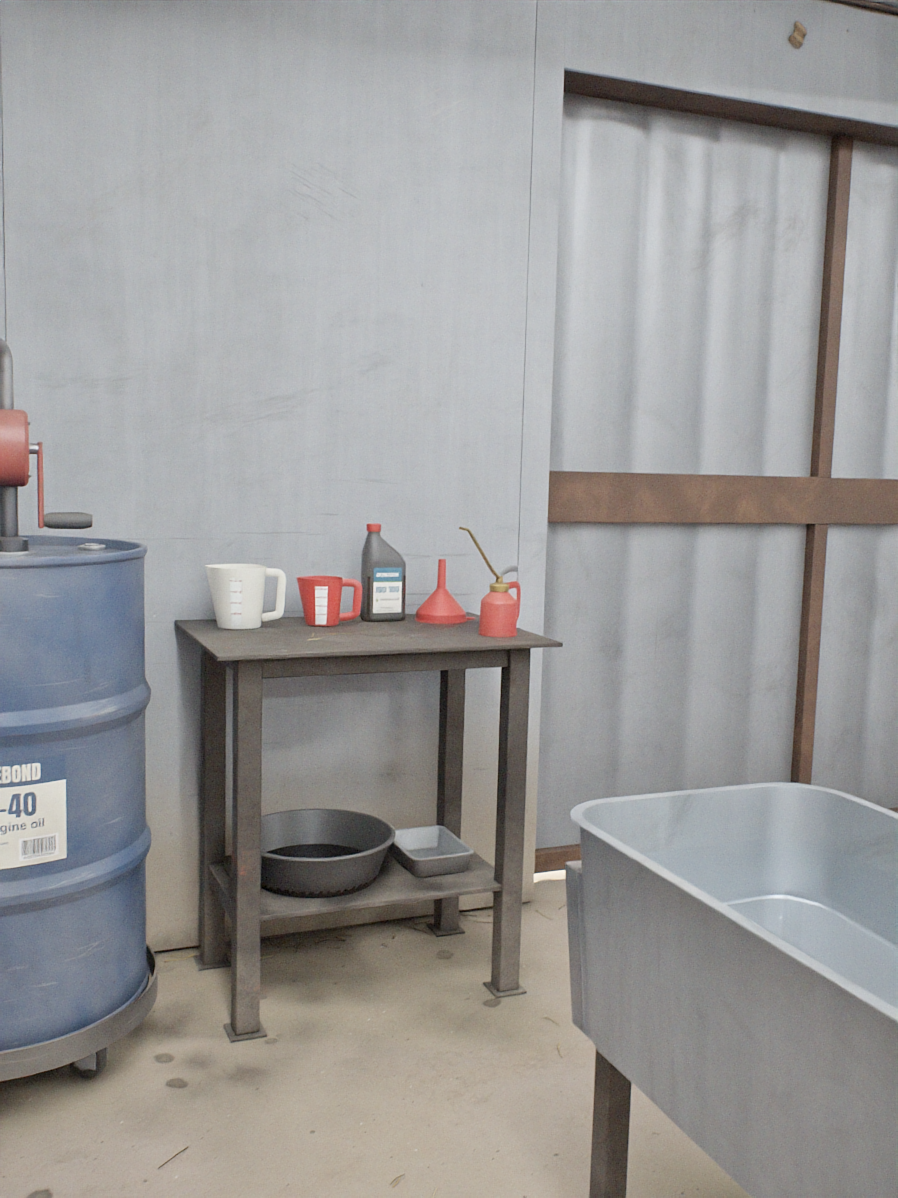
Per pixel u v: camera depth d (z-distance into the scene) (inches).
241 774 90.10
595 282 124.02
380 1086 86.16
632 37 114.73
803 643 139.49
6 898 77.45
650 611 131.65
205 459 103.74
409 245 108.56
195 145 100.19
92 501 100.48
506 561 116.34
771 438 135.82
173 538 103.50
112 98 97.20
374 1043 92.47
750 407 133.49
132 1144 78.10
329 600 102.17
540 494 116.89
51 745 78.37
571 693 128.99
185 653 105.15
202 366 102.66
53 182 96.25
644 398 128.39
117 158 97.92
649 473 127.62
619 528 128.79
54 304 97.41
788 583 138.58
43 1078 86.01
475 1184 74.78
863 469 140.82
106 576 80.74
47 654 77.52
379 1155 77.62
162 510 102.84
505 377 113.89
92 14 95.84
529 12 110.31
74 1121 80.60
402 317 109.14
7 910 77.77
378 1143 78.98
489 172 110.71
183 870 107.50
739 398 132.77
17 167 95.08
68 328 98.05
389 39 105.51
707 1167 77.27
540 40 111.06
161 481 102.50
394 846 106.25
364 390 108.59
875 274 137.99
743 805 68.88
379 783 113.97
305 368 106.20
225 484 104.69
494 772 118.70
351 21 104.01
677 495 129.31
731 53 119.19
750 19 119.56
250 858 91.20
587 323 124.25
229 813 108.53
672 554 131.85
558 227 121.61
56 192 96.43
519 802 99.84
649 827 66.45
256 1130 80.11
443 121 108.37
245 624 99.32
